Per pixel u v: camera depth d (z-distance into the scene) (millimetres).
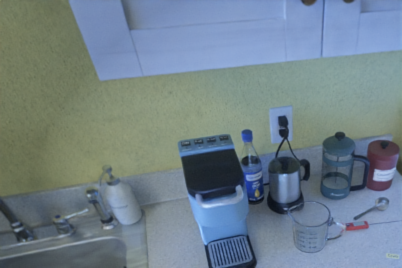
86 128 955
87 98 906
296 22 642
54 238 1027
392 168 1162
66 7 772
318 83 1070
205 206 735
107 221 1056
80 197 1067
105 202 1104
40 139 938
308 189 1220
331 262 1004
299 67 1019
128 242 1035
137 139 1018
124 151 1030
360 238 1069
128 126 985
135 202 1057
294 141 1185
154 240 1046
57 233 1034
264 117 1092
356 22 675
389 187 1226
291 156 1200
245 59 659
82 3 533
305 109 1116
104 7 544
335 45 692
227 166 806
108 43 577
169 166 1107
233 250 1004
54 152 972
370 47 717
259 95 1039
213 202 738
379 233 1085
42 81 851
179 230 1075
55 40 805
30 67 825
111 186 996
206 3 587
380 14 678
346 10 655
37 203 1038
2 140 912
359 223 1091
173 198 1169
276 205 1109
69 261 1060
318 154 1229
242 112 1059
